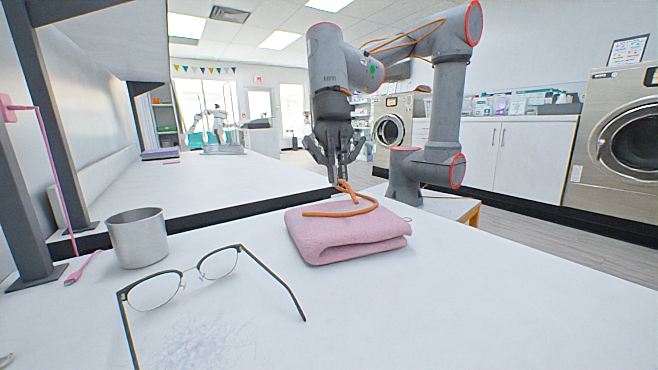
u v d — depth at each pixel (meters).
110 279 0.341
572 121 2.186
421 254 0.381
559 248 1.962
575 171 2.226
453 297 0.289
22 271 0.330
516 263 0.351
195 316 0.272
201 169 1.120
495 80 3.740
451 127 0.751
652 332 0.236
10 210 0.314
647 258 1.796
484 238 0.424
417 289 0.304
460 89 0.731
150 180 0.932
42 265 0.339
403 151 0.867
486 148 2.825
